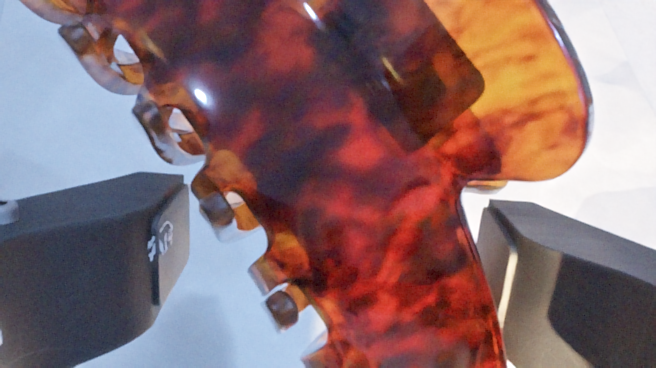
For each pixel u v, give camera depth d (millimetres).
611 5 297
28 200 84
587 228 92
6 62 254
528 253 85
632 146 253
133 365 194
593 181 243
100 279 81
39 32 263
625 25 290
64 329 80
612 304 76
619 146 252
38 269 74
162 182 98
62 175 228
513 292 89
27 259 72
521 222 92
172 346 198
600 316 78
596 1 297
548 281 82
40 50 258
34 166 229
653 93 269
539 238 85
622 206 237
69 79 251
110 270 82
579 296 80
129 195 90
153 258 89
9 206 74
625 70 275
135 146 237
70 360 82
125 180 98
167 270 94
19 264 72
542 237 86
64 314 79
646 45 284
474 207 233
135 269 85
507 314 90
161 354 196
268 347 200
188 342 199
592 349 80
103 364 194
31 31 263
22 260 72
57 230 75
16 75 251
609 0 299
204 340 200
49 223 75
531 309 86
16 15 267
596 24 289
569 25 287
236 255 216
